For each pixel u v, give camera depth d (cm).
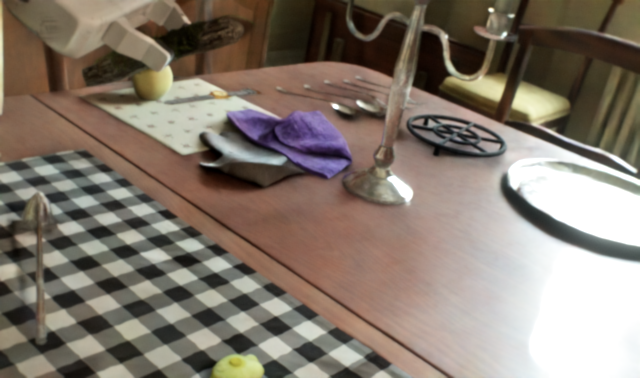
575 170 140.9
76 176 103.0
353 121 145.6
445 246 104.5
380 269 95.3
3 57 243.5
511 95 188.1
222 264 89.3
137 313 77.5
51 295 77.7
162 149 116.8
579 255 109.8
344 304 86.6
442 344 82.8
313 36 400.4
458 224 111.8
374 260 97.2
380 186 114.5
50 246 86.0
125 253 87.6
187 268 87.1
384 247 100.9
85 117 122.8
